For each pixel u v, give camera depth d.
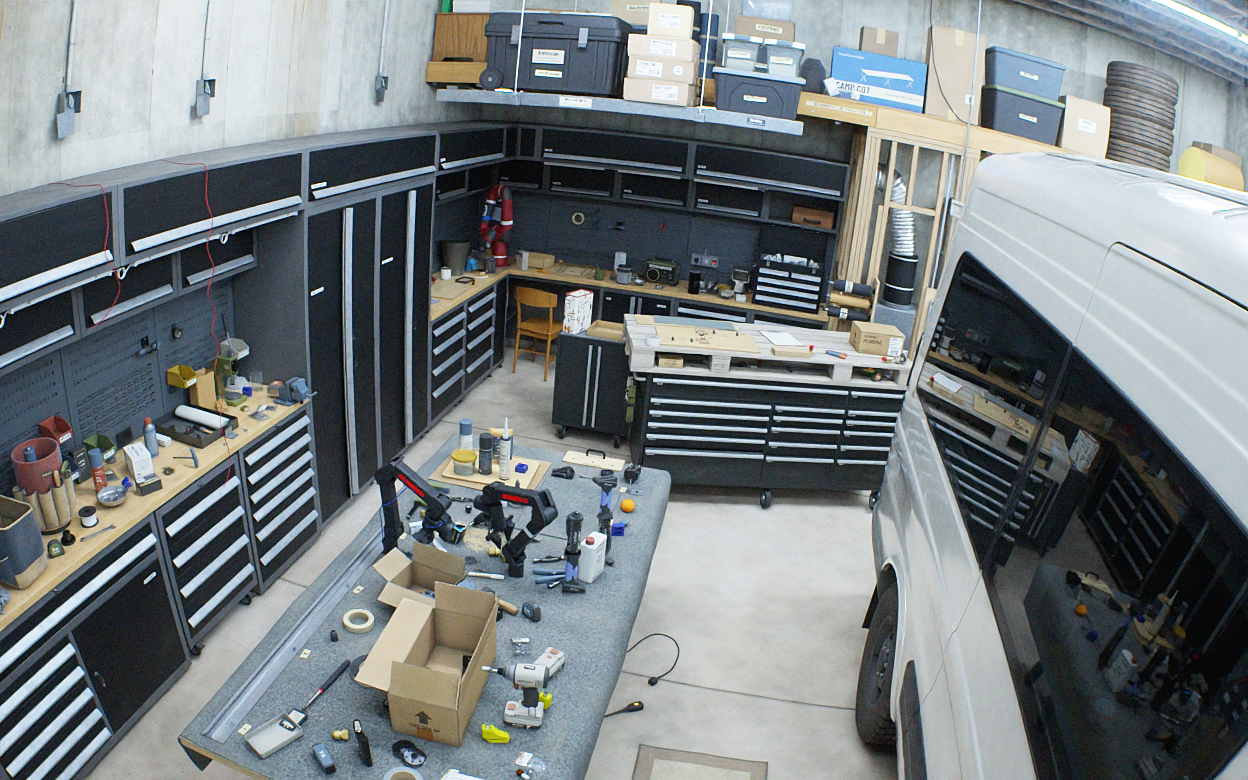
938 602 2.417
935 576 2.531
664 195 6.826
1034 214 2.336
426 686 2.065
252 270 3.871
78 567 2.362
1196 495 1.058
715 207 6.744
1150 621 1.843
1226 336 1.071
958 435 3.047
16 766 1.888
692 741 3.223
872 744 3.212
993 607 1.902
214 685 3.101
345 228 4.124
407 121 5.754
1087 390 1.666
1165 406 1.257
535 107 7.053
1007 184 2.707
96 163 2.764
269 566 3.844
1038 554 1.740
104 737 2.451
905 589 2.941
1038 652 1.636
